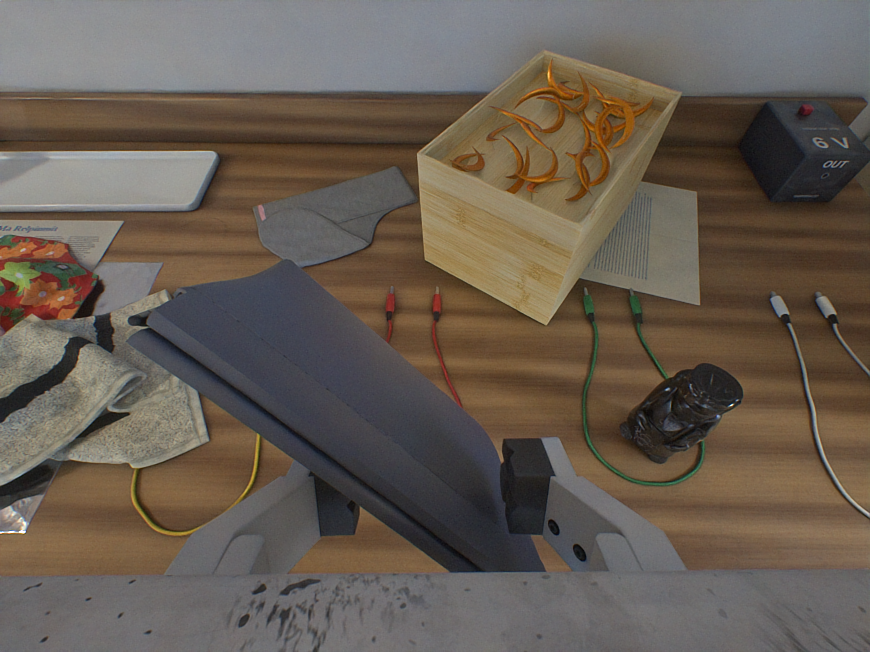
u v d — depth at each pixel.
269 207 0.563
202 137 0.638
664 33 0.538
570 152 0.426
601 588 0.059
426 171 0.398
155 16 0.527
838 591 0.059
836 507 0.360
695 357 0.441
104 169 0.604
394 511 0.079
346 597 0.056
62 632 0.051
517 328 0.460
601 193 0.392
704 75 0.582
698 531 0.349
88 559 0.337
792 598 0.058
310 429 0.072
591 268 0.507
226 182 0.595
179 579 0.059
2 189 0.580
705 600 0.057
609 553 0.073
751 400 0.414
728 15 0.521
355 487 0.077
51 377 0.396
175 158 0.618
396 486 0.078
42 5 0.518
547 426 0.399
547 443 0.105
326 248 0.519
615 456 0.384
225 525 0.076
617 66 0.573
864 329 0.461
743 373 0.431
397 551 0.341
